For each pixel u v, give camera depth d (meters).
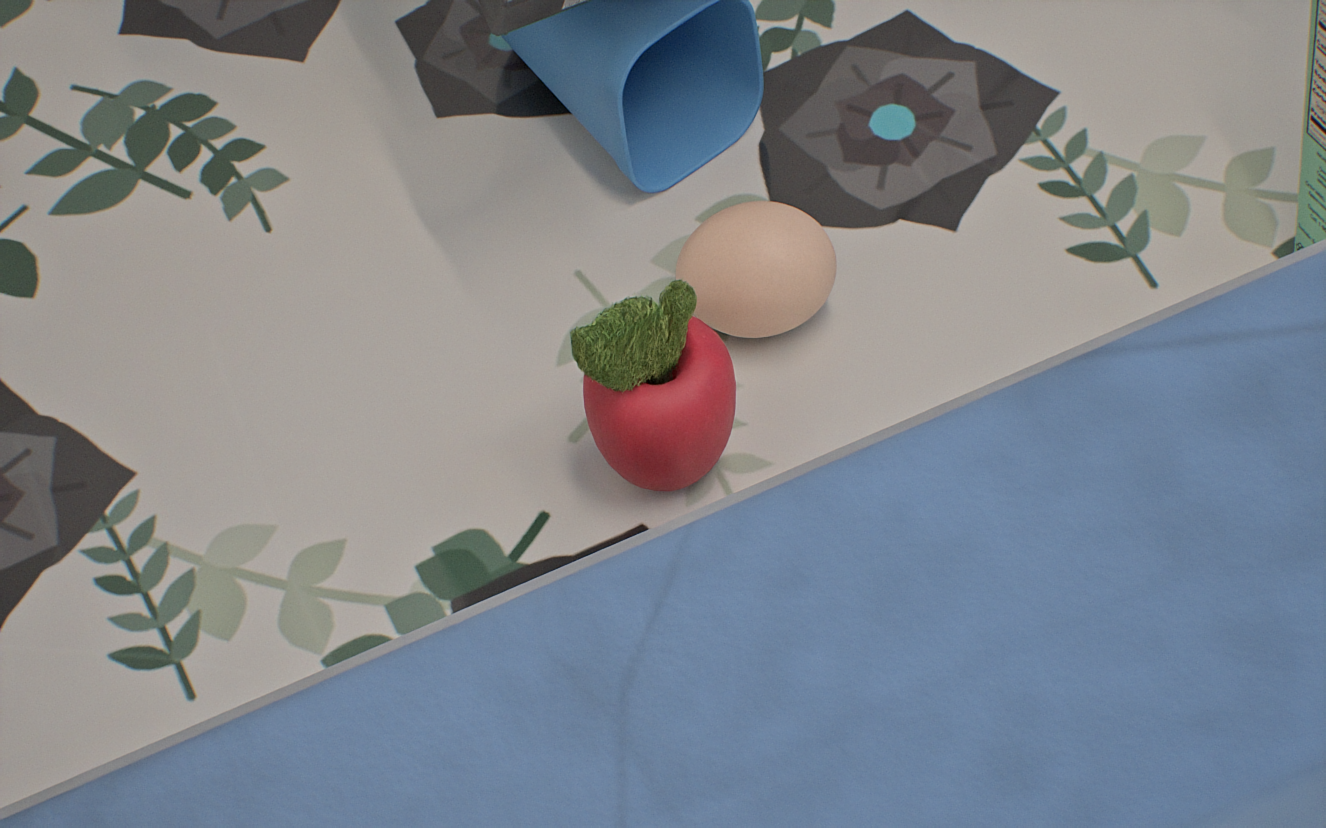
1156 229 1.389
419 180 1.432
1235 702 0.086
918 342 1.364
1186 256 1.380
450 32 1.479
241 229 1.423
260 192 1.434
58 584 1.326
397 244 1.413
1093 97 1.432
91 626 1.313
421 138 1.445
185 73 1.476
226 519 1.338
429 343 1.382
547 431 1.352
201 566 1.326
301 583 1.318
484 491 1.337
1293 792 0.085
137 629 1.311
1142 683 0.087
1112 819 0.085
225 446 1.359
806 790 0.086
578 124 1.444
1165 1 1.461
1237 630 0.088
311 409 1.366
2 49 1.492
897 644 0.088
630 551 0.090
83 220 1.432
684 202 1.415
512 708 0.088
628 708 0.088
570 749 0.087
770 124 1.436
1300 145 1.409
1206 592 0.088
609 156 1.432
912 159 1.420
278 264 1.411
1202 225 1.389
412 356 1.378
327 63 1.474
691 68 1.446
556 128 1.443
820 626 0.089
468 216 1.419
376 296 1.398
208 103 1.465
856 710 0.087
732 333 1.357
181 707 1.289
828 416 1.346
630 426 1.293
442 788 0.087
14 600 1.323
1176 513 0.090
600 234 1.408
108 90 1.474
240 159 1.446
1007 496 0.091
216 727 0.088
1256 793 0.085
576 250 1.404
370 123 1.452
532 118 1.447
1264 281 0.094
